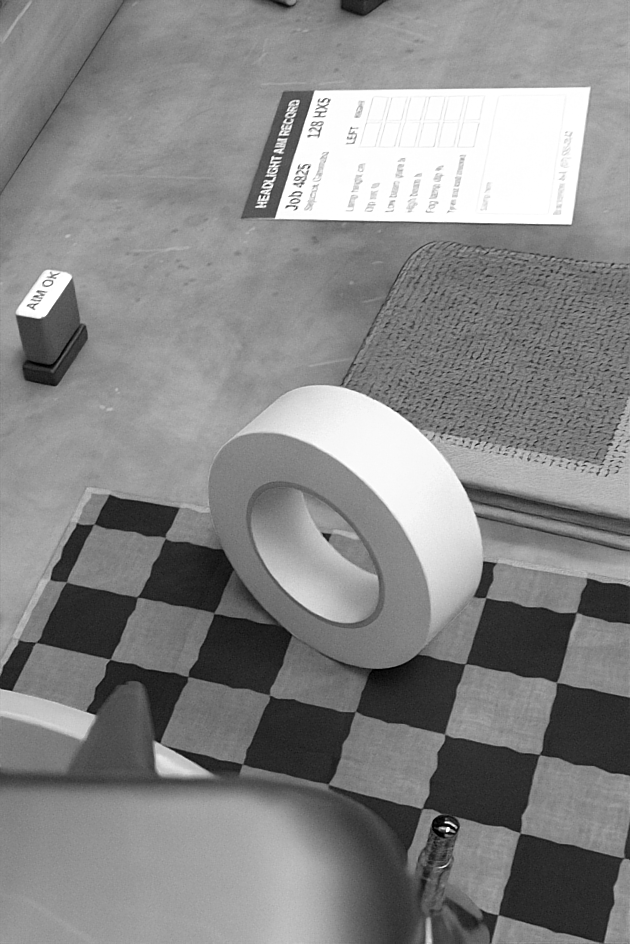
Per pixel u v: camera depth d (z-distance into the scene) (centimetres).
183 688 58.3
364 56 82.5
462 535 47.7
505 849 51.1
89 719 24.6
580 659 55.2
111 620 61.2
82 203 79.6
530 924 49.3
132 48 88.1
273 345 69.5
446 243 67.8
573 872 50.1
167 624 60.4
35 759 26.0
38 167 82.6
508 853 51.0
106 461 67.1
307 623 56.8
